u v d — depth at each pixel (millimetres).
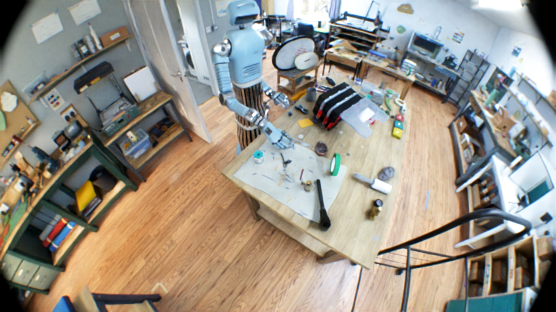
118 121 1308
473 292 789
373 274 1220
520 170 748
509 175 869
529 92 794
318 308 1091
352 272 1254
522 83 923
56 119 992
